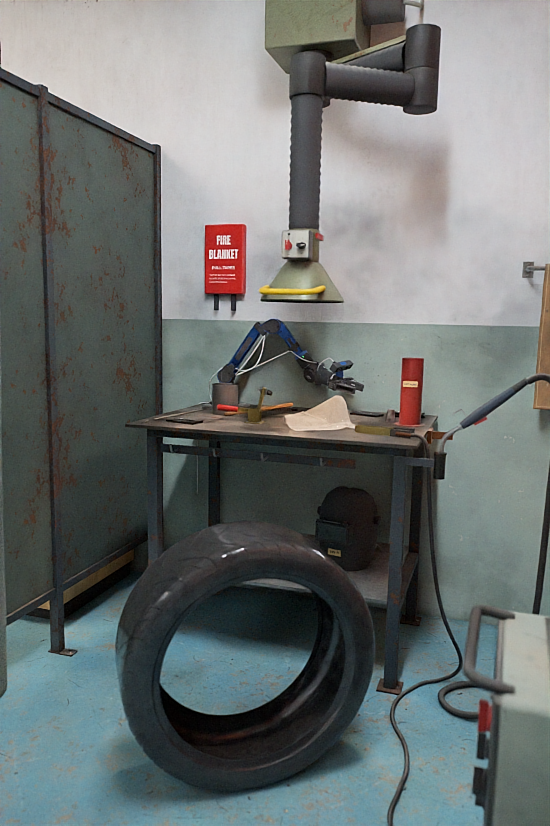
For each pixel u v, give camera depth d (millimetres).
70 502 2483
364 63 2291
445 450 2720
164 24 2842
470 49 2493
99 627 2666
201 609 2848
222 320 2942
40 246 2232
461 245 2595
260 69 2743
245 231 2835
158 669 1623
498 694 1114
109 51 2935
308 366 2747
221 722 1945
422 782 1806
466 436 2687
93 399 2582
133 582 3122
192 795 1740
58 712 2091
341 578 1731
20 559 2237
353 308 2757
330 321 2794
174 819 1656
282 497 2968
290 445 2243
